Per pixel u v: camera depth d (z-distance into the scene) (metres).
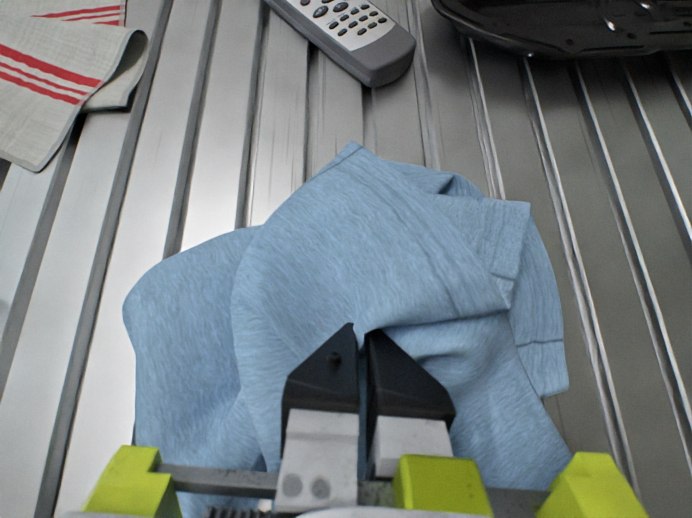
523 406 0.190
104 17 0.293
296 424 0.110
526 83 0.290
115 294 0.211
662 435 0.192
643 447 0.190
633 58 0.296
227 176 0.243
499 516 0.100
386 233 0.171
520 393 0.190
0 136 0.244
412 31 0.315
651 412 0.197
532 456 0.183
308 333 0.168
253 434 0.161
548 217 0.239
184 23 0.294
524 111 0.271
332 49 0.272
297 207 0.186
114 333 0.203
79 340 0.204
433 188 0.213
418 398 0.120
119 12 0.295
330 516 0.085
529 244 0.212
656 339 0.218
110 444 0.183
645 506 0.180
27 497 0.174
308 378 0.124
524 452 0.184
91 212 0.230
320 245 0.180
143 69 0.273
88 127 0.254
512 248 0.183
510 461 0.182
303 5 0.276
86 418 0.187
